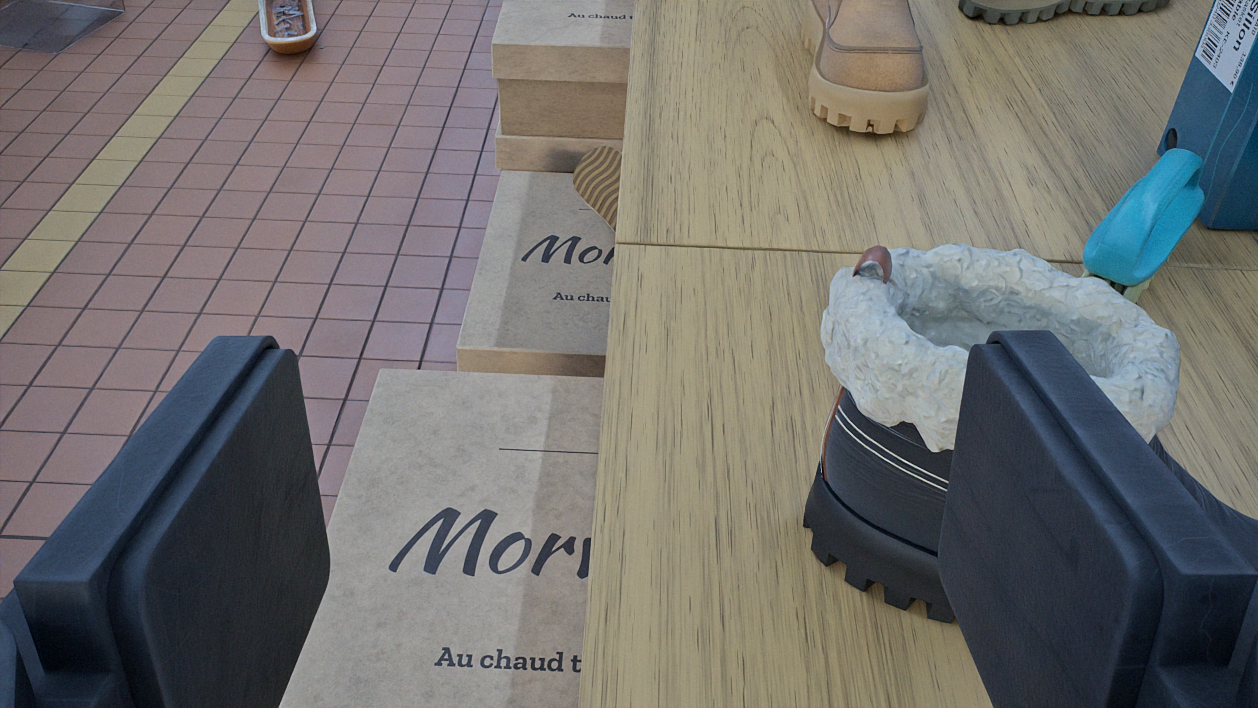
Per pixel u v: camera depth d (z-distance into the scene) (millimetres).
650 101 922
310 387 1783
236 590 87
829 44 892
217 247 2099
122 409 1730
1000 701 95
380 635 570
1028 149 872
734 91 941
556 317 984
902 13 883
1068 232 776
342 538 621
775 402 624
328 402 1756
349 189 2277
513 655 563
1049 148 875
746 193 807
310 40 2748
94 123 2474
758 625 502
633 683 476
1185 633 69
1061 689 81
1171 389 405
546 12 1239
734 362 652
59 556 70
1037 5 1066
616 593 514
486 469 668
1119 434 83
